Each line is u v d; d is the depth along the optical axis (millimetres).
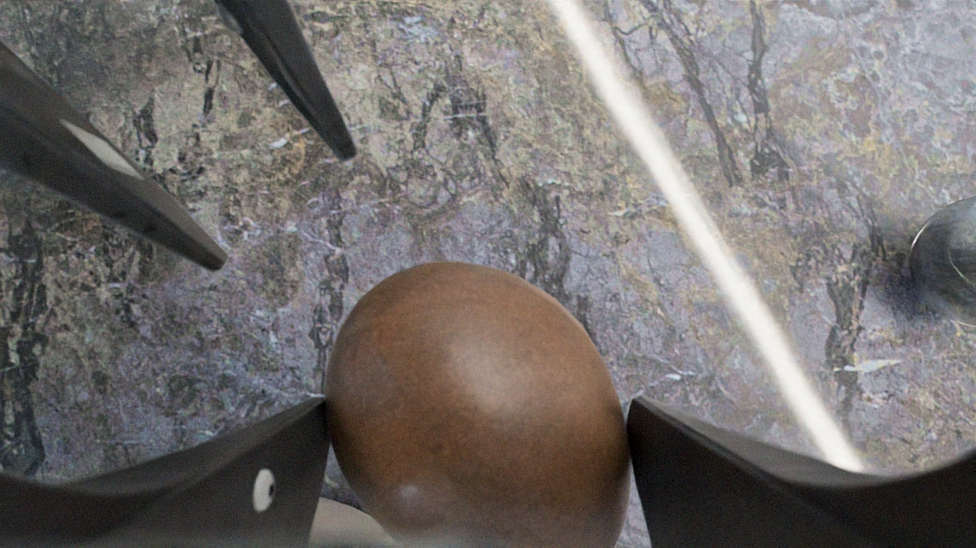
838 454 258
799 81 274
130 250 271
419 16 280
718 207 269
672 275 266
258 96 277
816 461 91
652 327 264
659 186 270
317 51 279
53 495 59
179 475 84
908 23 276
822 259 266
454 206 271
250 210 272
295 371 265
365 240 270
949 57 274
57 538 60
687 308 265
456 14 280
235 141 275
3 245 272
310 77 115
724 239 268
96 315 268
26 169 95
